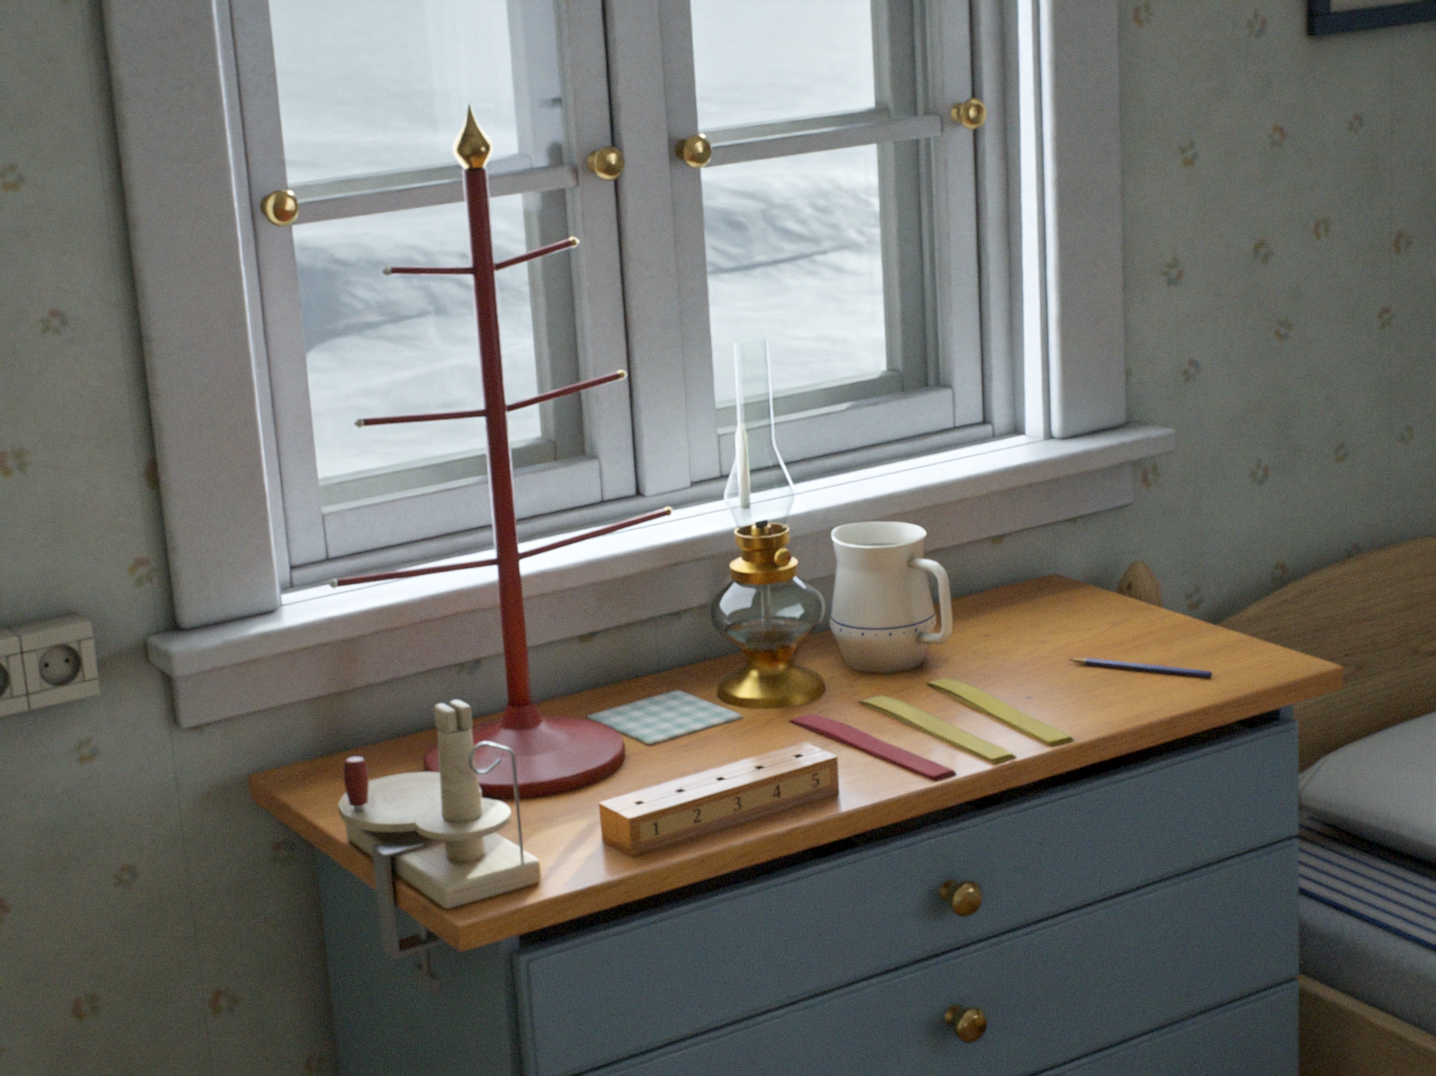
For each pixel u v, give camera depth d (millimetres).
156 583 2410
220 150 2339
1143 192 2942
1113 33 2848
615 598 2658
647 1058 2262
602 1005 2223
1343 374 3163
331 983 2555
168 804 2459
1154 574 3064
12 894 2395
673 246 2690
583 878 2174
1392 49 3101
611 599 2655
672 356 2715
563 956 2192
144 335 2342
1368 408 3197
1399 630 3201
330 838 2307
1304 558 3189
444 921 2117
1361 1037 2775
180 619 2411
